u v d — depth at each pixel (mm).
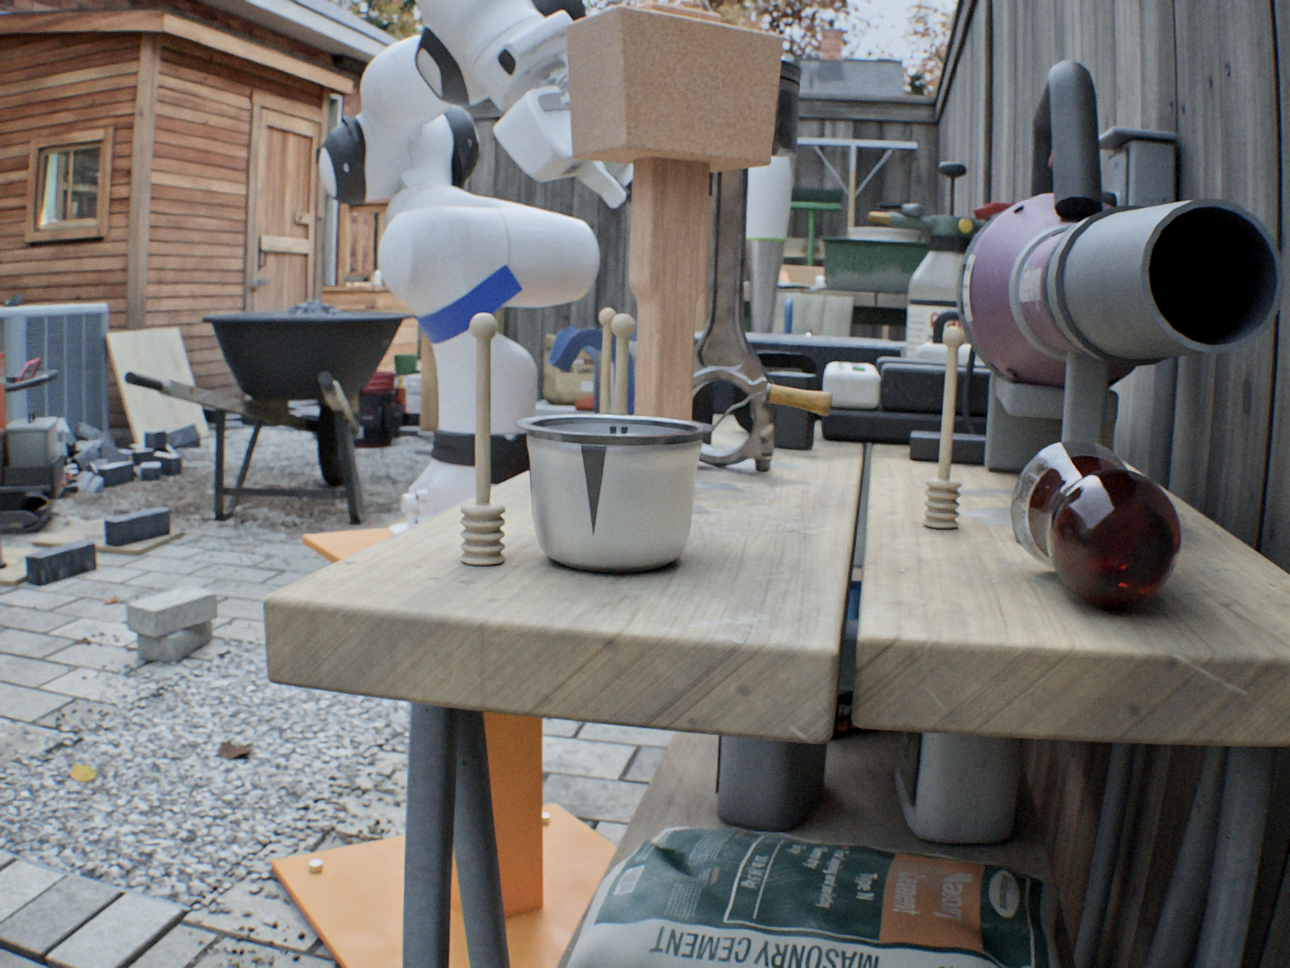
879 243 3175
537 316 5829
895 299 3155
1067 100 661
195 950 1244
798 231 5542
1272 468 665
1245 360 727
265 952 1264
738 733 421
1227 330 350
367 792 1754
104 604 2672
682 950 778
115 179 6009
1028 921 789
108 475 4296
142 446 5081
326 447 4369
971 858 1023
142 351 5454
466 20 1022
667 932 788
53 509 3823
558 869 1509
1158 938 623
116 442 5623
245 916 1340
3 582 2773
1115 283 351
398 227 1208
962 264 806
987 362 812
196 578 3000
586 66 665
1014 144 2174
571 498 497
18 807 1521
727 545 578
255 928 1314
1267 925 578
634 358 2609
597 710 429
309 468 4949
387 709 2101
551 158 972
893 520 660
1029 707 421
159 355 5623
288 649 449
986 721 424
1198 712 409
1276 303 304
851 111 5391
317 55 11023
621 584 492
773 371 1055
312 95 7884
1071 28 1450
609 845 1588
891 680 428
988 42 2627
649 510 498
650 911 810
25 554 3068
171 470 4650
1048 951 755
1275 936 560
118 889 1340
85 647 2343
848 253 3200
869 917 798
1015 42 2141
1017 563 556
